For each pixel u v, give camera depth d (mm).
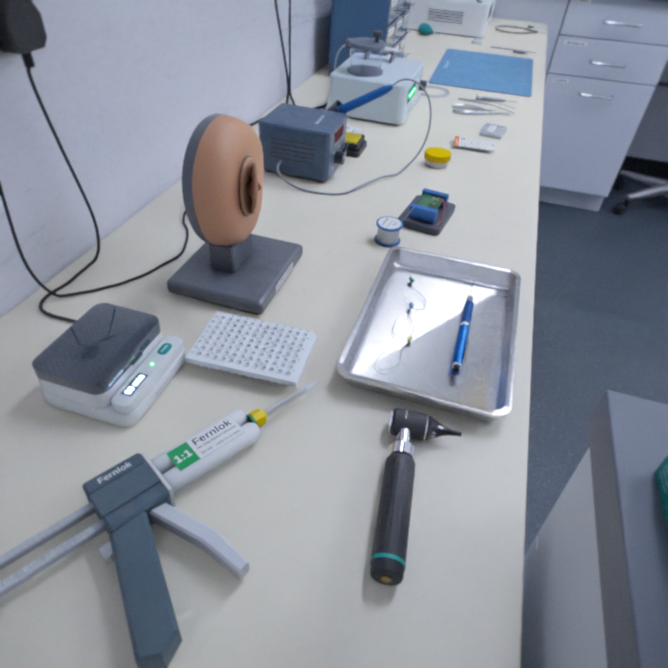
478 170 1017
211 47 927
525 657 434
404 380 579
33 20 537
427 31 1832
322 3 1389
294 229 813
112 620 383
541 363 1738
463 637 387
